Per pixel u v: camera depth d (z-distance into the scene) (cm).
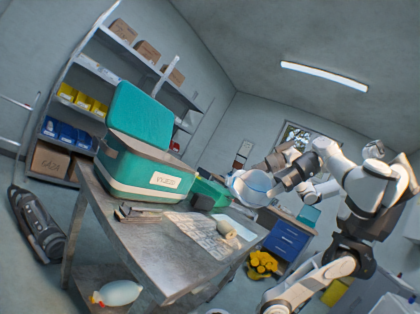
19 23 67.8
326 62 158.0
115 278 76.1
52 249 65.5
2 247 45.3
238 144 348.2
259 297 144.3
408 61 69.2
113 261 109.5
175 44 224.3
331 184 78.4
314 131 285.5
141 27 176.1
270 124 325.6
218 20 188.3
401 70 84.1
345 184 34.5
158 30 194.5
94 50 150.3
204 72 290.7
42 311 35.7
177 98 270.1
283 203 276.3
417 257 62.9
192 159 367.8
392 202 25.0
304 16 118.0
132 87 71.6
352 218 50.4
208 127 363.7
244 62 260.8
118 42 143.5
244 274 184.7
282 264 217.9
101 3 124.1
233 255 55.2
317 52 153.3
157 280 28.2
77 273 62.1
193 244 50.6
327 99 221.5
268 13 139.8
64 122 159.4
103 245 119.5
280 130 317.9
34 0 65.5
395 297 37.9
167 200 71.0
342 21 94.7
